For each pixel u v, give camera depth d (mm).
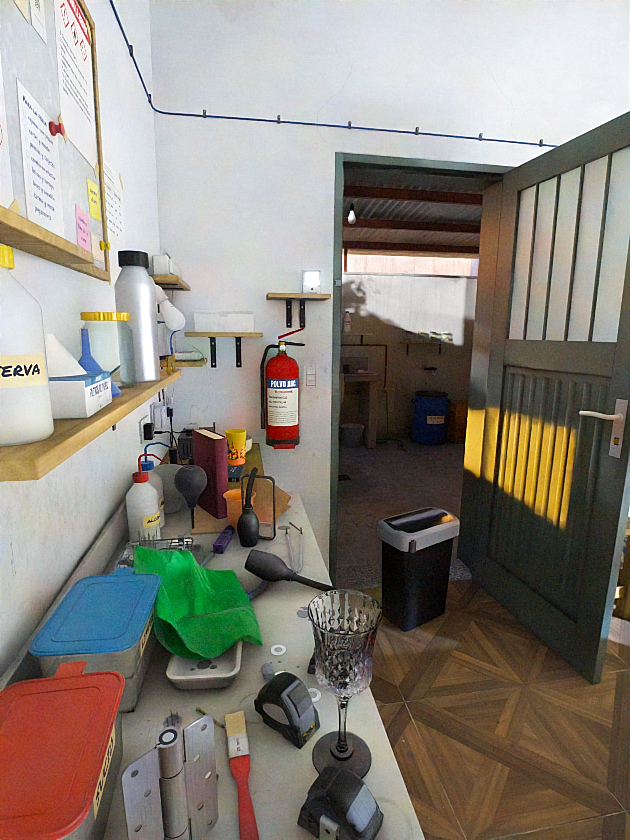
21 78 647
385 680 1701
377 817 432
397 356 5473
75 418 522
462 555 2593
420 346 5495
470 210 4213
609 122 1486
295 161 1877
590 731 1472
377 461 4641
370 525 3092
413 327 5434
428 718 1529
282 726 555
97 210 998
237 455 1715
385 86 1874
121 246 1245
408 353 5488
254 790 491
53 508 766
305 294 1843
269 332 1997
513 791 1275
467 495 2520
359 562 2590
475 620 2064
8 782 385
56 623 604
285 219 1915
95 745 424
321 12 1782
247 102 1804
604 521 1586
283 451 2113
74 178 862
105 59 1113
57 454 394
